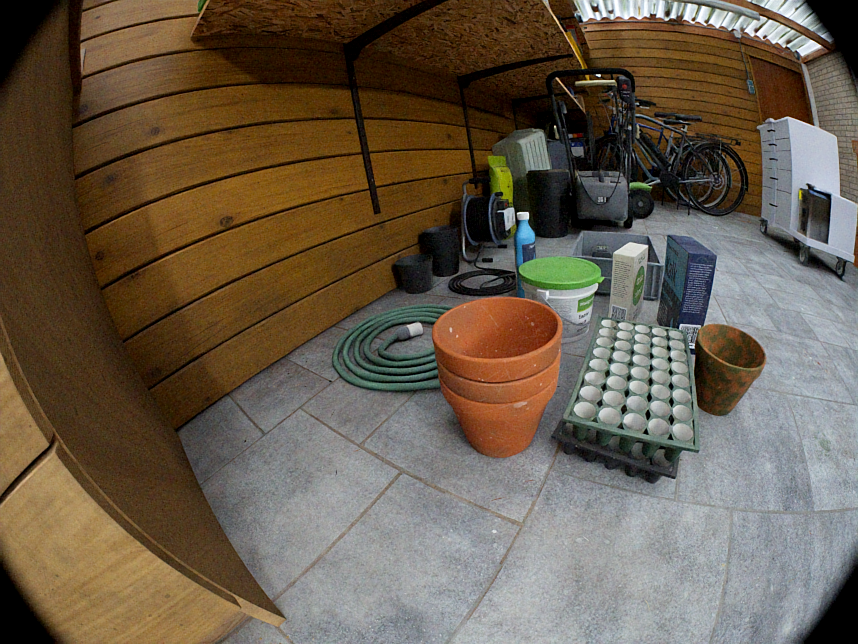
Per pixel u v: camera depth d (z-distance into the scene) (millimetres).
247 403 634
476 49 915
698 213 1980
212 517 329
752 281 717
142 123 358
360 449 480
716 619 97
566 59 982
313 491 406
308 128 728
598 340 484
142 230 437
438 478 407
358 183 923
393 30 687
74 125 207
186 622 106
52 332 108
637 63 2037
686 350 392
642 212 1813
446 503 366
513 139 1575
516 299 434
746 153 1705
